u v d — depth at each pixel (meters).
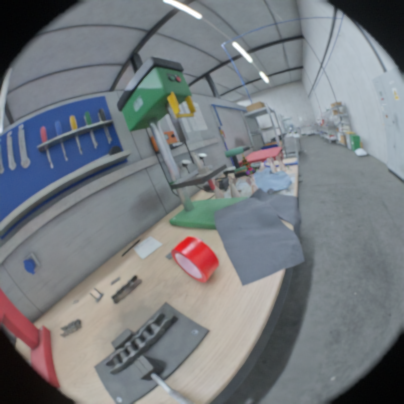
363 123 1.896
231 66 5.805
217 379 0.095
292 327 0.577
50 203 0.374
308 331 0.485
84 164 0.492
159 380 0.088
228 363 0.121
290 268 0.862
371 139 1.746
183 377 0.105
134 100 0.456
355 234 0.889
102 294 0.341
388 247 0.471
